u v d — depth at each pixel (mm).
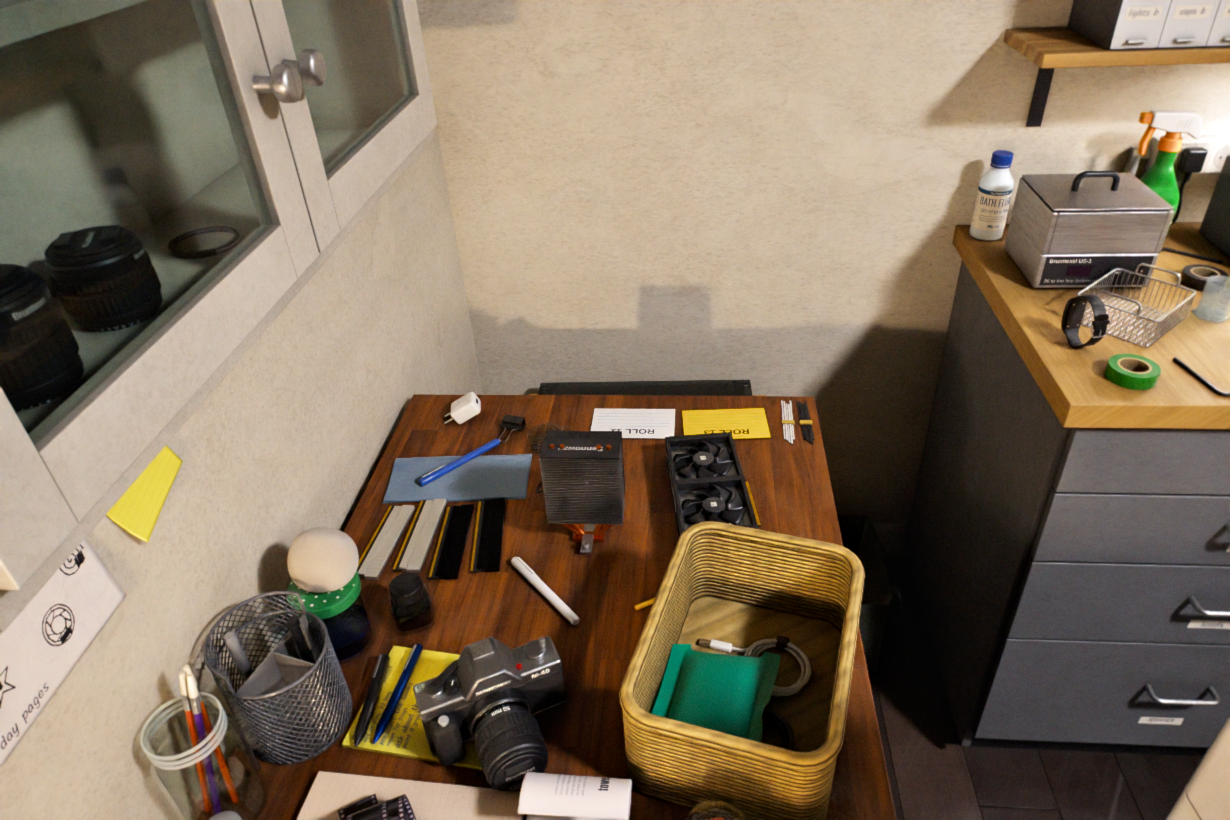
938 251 1597
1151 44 1203
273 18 562
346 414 1147
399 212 1344
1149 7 1176
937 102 1442
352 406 1167
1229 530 1174
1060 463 1159
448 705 786
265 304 555
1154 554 1226
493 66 1464
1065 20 1354
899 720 1673
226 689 762
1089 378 1122
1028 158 1484
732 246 1624
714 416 1273
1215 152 1419
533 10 1407
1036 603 1303
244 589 892
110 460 409
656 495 1132
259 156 549
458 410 1273
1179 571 1242
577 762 812
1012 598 1324
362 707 860
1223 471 1132
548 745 828
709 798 744
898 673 1765
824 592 905
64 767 639
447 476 1184
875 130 1477
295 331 1000
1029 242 1343
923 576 1821
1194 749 1570
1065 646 1354
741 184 1552
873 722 833
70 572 641
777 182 1544
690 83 1455
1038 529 1232
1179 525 1191
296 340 1003
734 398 1315
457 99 1502
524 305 1735
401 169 856
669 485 1148
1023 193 1369
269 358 940
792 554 889
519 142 1539
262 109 549
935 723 1663
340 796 784
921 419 1822
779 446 1209
